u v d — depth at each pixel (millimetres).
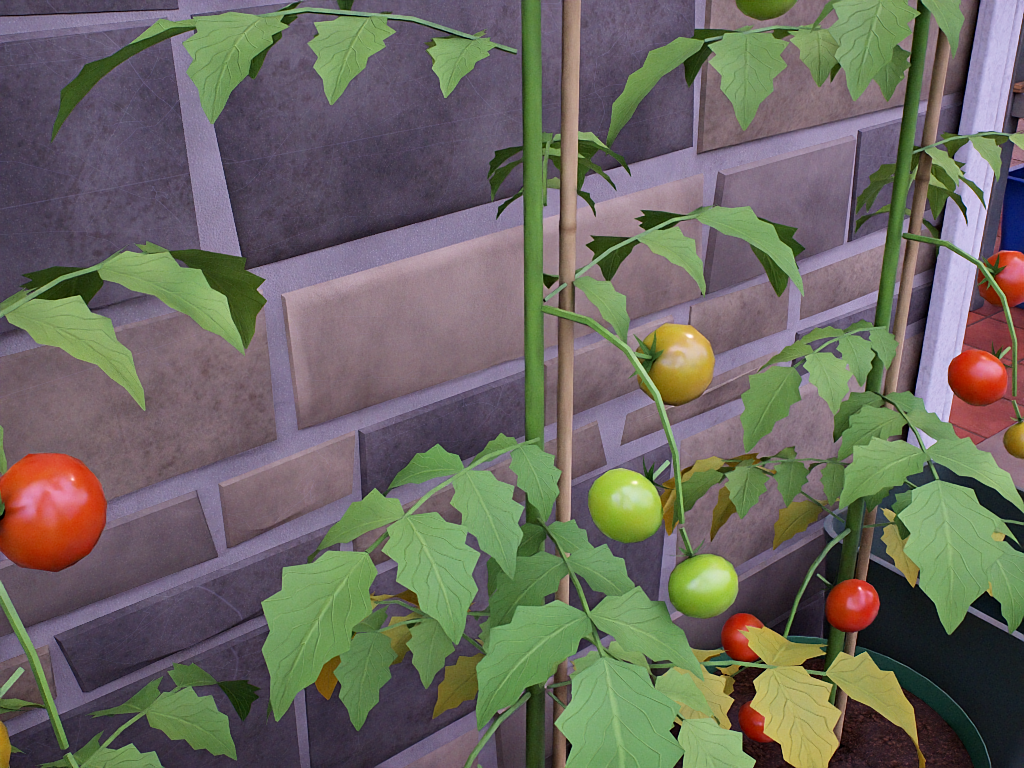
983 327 2332
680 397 556
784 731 654
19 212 623
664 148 927
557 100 835
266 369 763
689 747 589
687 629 1182
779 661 688
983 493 1238
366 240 781
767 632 726
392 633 725
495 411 902
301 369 779
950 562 664
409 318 818
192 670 633
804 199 1052
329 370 791
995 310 2408
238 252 724
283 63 695
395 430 848
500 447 607
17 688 722
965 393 704
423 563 517
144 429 718
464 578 517
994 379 694
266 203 720
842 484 847
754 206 1013
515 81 805
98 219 652
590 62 843
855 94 596
